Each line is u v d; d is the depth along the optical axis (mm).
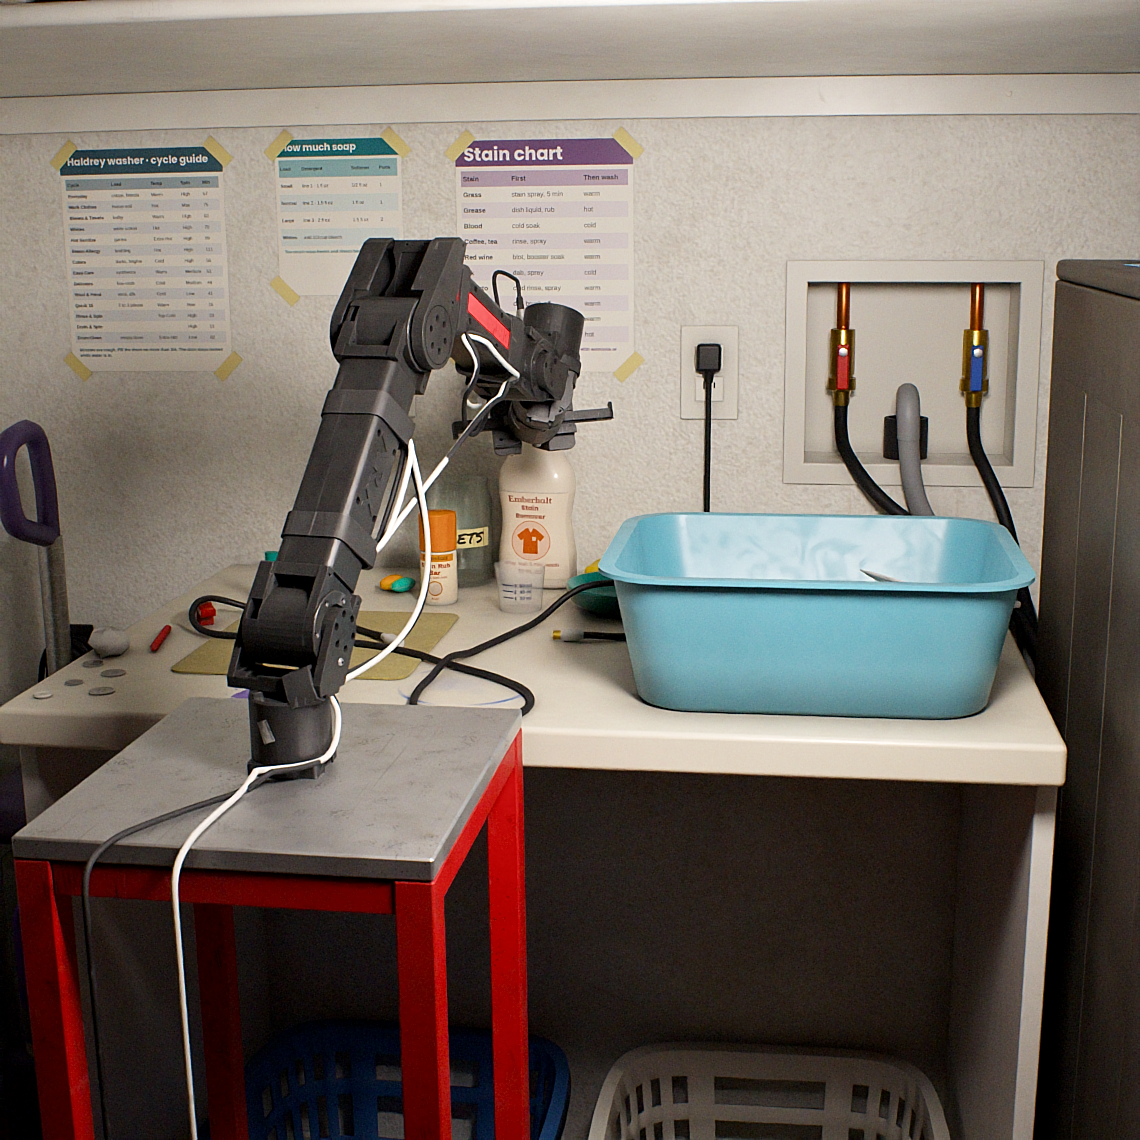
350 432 1231
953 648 1363
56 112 1946
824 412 2010
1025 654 1915
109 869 1058
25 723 1453
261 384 2005
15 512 1884
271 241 1963
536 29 1347
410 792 1141
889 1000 2068
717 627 1386
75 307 2016
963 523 1618
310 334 1982
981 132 1819
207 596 1755
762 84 1823
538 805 2076
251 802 1123
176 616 1787
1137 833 1234
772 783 2025
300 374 1995
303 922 2162
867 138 1838
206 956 1399
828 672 1388
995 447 1989
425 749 1233
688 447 1946
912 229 1853
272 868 1039
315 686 1153
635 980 2112
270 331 1988
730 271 1893
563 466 1873
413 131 1909
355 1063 2152
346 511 1201
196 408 2023
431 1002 1044
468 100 1874
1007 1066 1499
